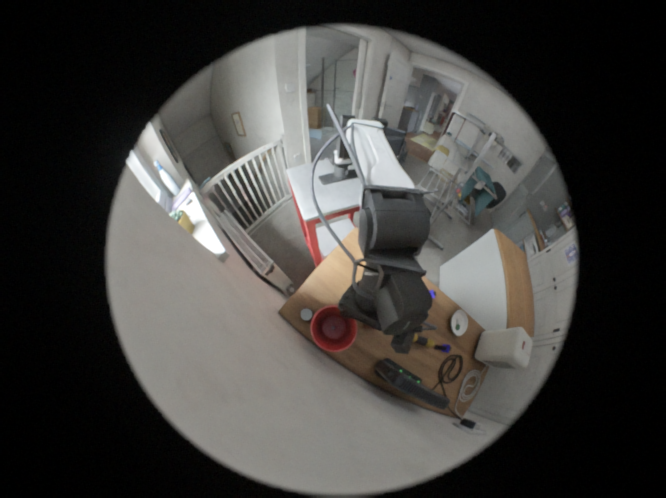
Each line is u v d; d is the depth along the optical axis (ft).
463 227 5.491
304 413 0.275
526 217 3.113
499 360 0.689
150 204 0.258
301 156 4.189
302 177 1.958
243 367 0.298
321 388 0.512
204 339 0.251
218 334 0.329
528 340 0.523
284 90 1.826
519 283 1.634
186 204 1.171
